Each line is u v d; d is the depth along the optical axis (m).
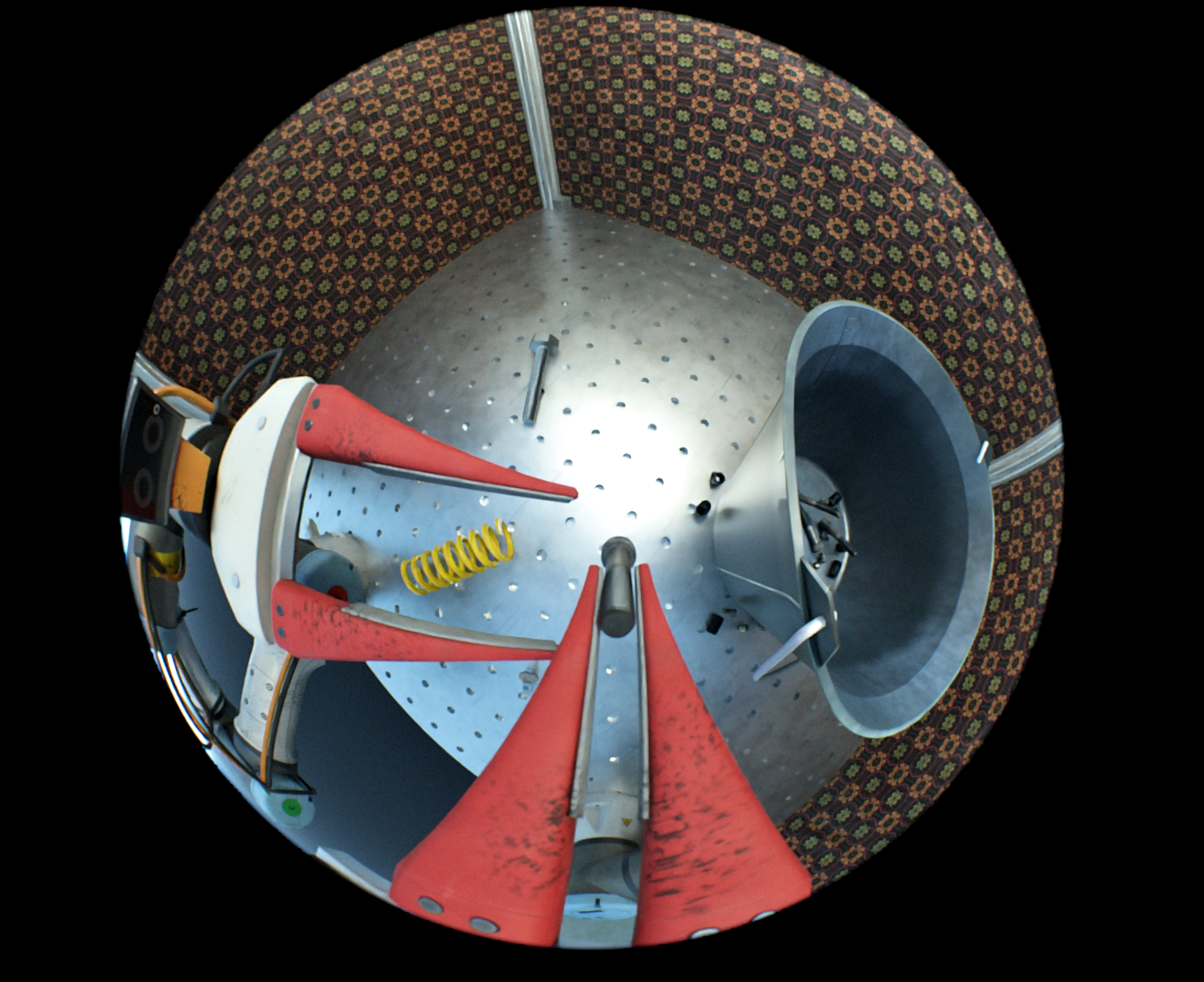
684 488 0.345
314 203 0.160
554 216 0.549
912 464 0.193
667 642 0.061
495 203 0.469
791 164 0.182
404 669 0.297
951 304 0.130
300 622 0.057
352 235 0.284
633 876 0.073
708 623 0.300
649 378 0.389
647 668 0.056
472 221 0.471
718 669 0.282
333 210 0.207
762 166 0.222
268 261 0.163
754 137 0.174
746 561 0.194
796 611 0.111
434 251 0.466
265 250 0.141
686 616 0.305
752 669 0.284
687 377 0.387
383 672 0.295
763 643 0.285
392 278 0.435
